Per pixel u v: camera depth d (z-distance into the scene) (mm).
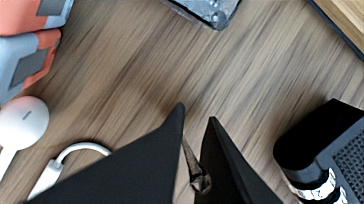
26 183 79
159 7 90
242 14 94
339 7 84
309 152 79
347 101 98
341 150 78
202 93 90
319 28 98
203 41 91
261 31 95
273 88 94
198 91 90
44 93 82
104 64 86
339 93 97
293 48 96
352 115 82
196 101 89
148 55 88
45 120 73
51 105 82
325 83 97
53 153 81
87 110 84
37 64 68
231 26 93
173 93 88
